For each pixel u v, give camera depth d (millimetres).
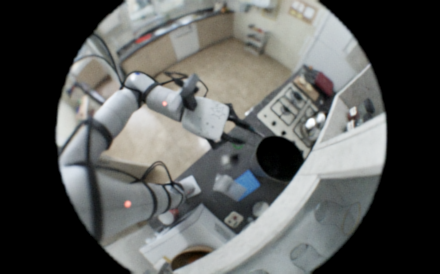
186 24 1545
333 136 219
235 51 2434
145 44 1362
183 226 414
